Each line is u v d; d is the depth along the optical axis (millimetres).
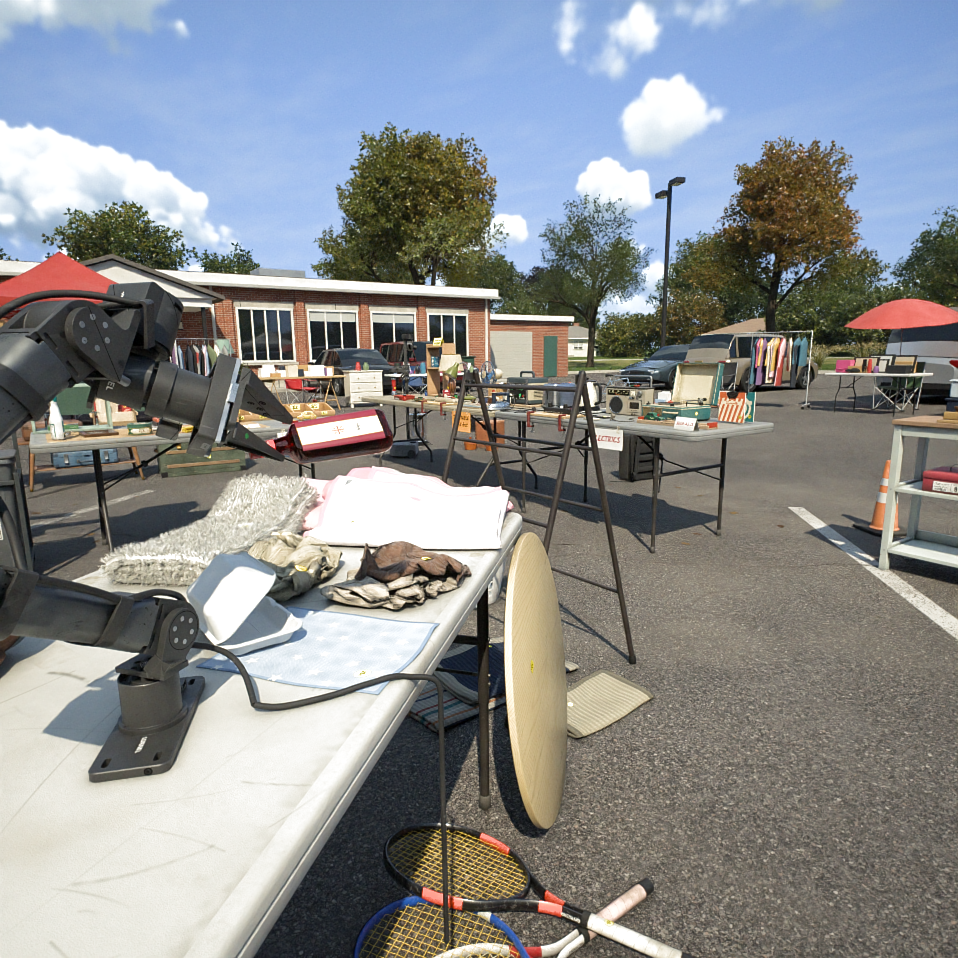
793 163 36841
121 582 1201
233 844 550
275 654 898
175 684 715
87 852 544
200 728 722
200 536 1325
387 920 1332
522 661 1412
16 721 743
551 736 1641
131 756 656
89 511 4982
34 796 614
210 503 5204
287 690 802
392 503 1492
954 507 4757
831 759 1839
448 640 1005
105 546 4037
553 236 44130
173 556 1151
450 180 35605
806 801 1669
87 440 3354
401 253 35717
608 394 4465
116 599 628
